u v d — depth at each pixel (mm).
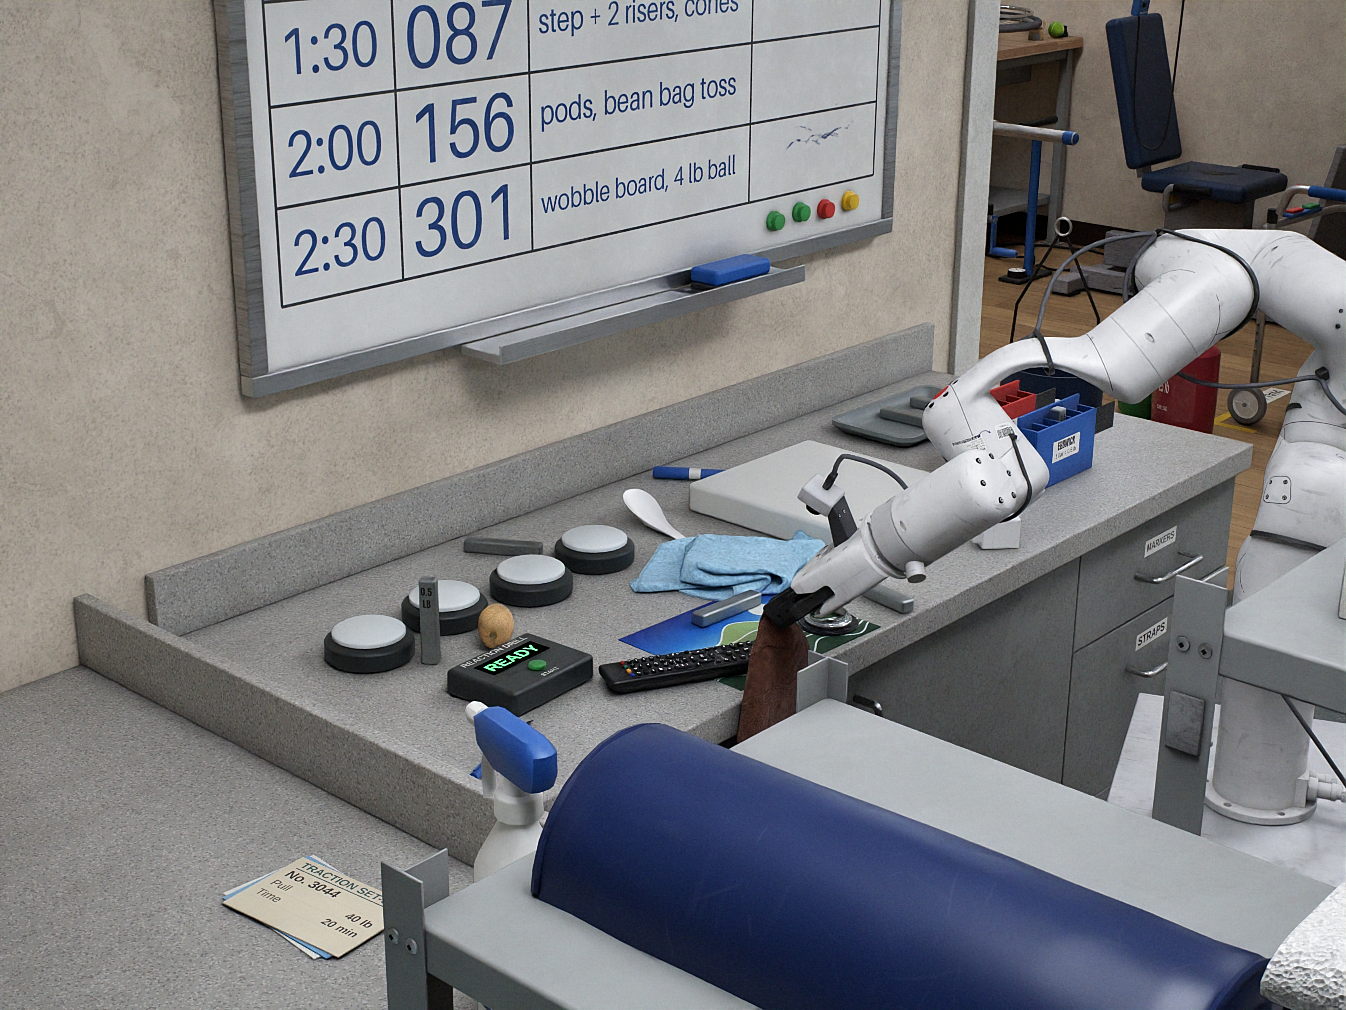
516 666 2065
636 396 2736
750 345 2903
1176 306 1846
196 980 1568
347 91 2202
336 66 2182
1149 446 2872
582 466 2651
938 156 3158
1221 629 1245
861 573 1904
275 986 1561
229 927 1642
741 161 2749
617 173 2565
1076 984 950
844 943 1015
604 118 2522
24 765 1913
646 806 1115
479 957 1089
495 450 2550
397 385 2395
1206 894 1154
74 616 2121
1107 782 2830
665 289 2682
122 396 2102
